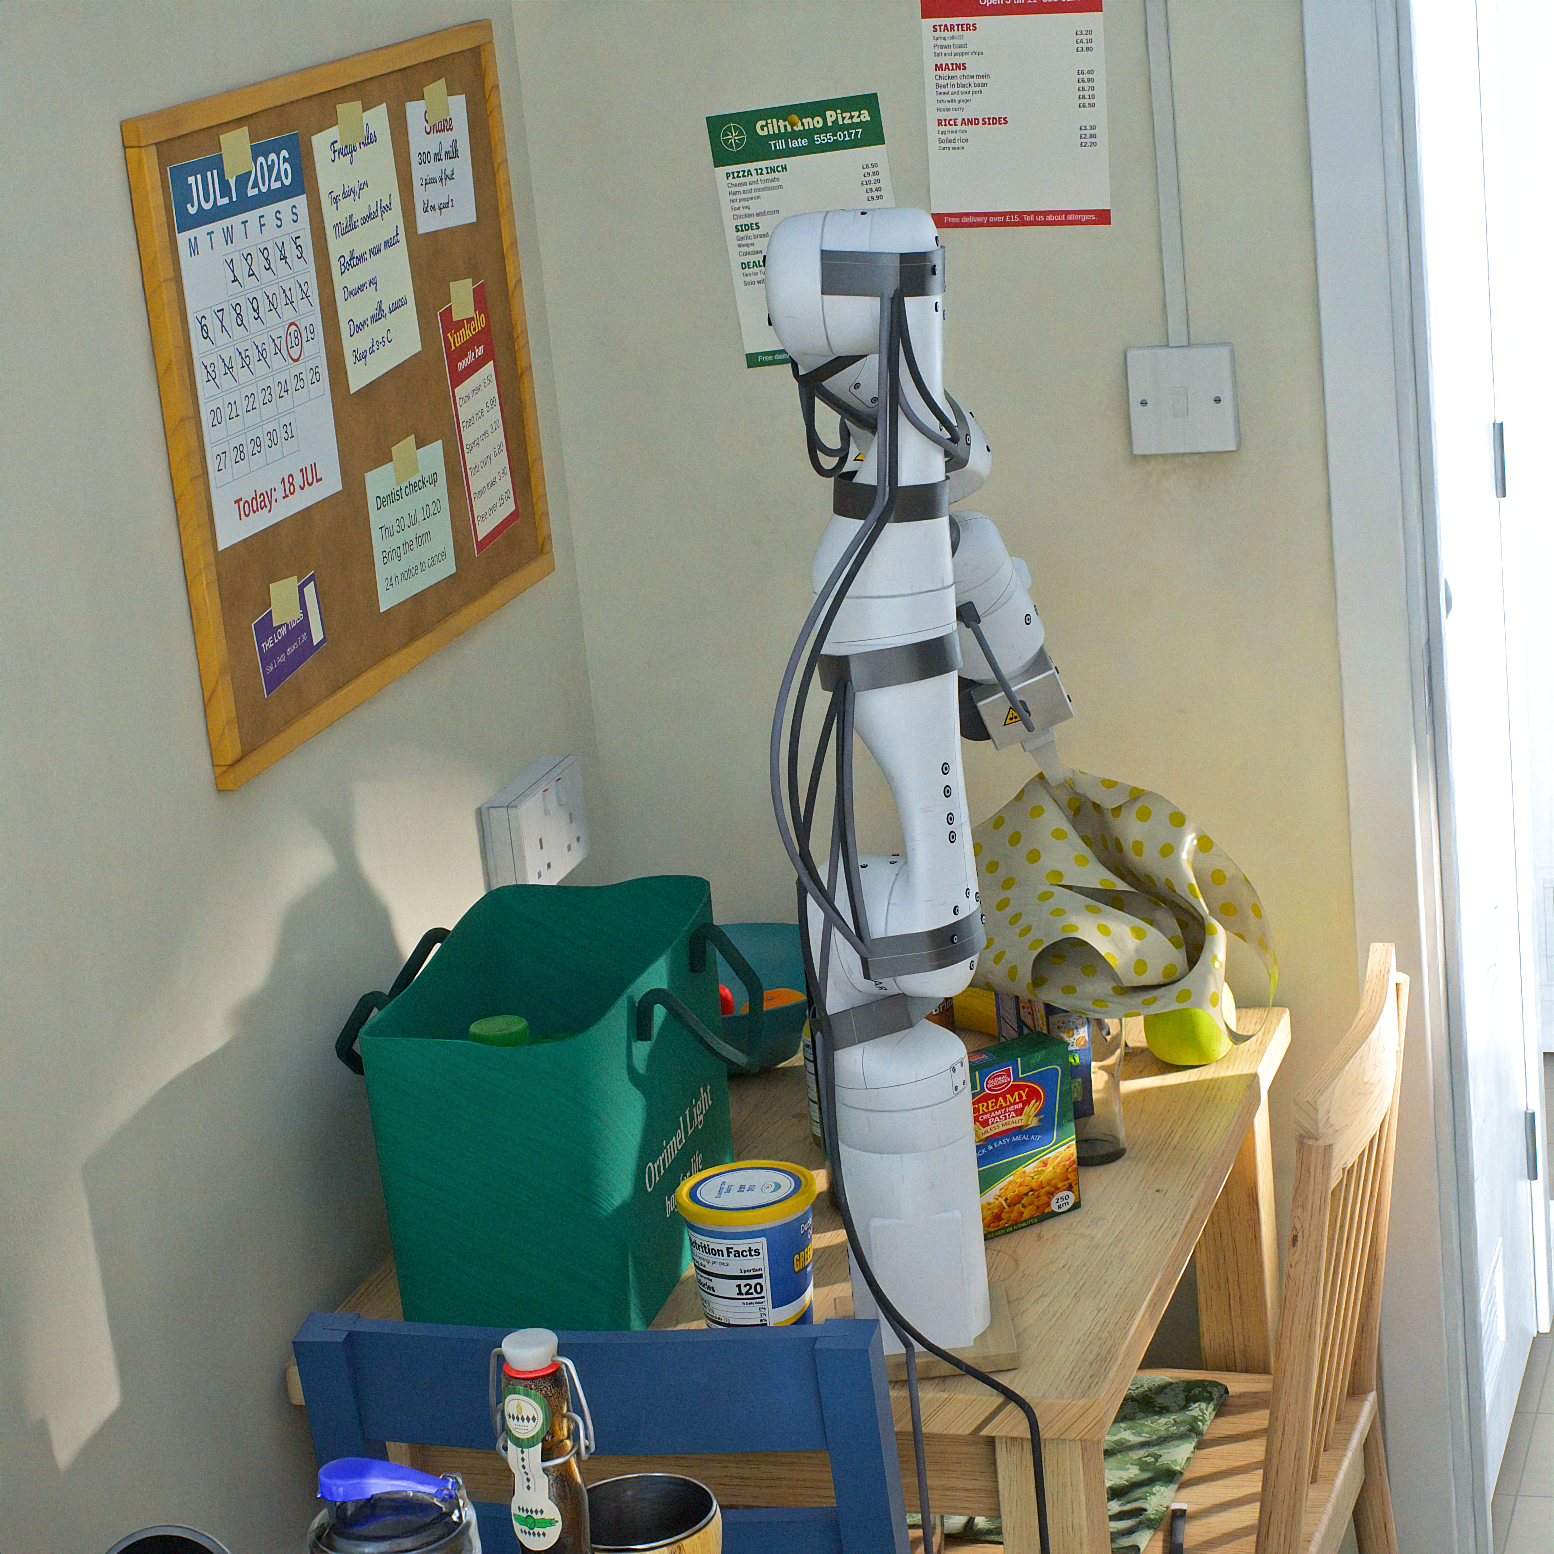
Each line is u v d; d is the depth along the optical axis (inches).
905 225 92.42
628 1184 101.57
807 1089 113.85
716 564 125.75
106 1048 95.16
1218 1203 122.39
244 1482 102.42
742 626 126.13
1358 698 120.03
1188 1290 128.39
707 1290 100.49
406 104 112.85
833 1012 96.85
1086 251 118.98
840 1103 97.89
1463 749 143.90
